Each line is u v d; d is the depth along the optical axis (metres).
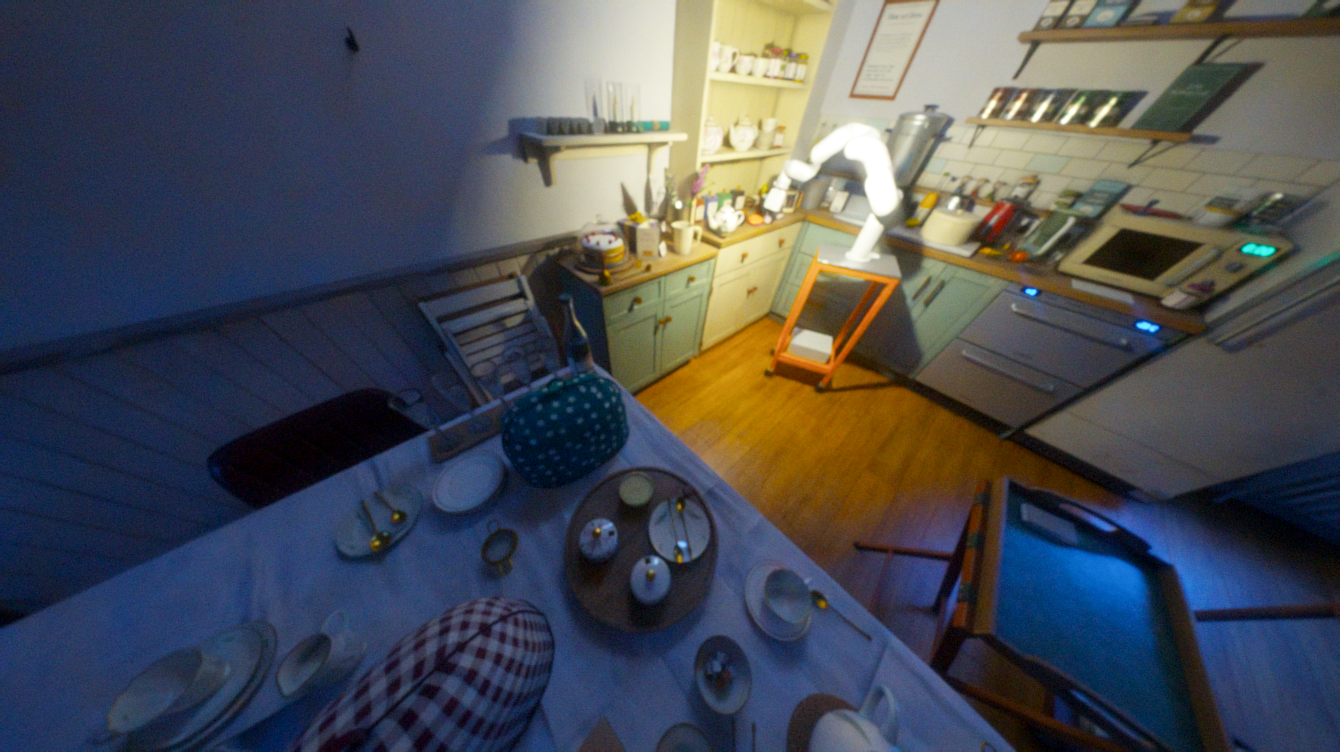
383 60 0.803
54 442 0.780
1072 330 1.409
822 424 1.858
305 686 0.419
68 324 0.721
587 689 0.480
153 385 0.834
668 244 1.573
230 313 0.835
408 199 0.992
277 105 0.738
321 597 0.546
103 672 0.466
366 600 0.546
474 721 0.332
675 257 1.454
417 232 1.056
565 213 1.366
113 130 0.630
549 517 0.667
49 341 0.714
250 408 0.998
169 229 0.737
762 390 2.047
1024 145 1.608
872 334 2.107
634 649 0.517
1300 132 1.148
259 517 0.635
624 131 1.192
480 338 1.341
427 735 0.305
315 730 0.303
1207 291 1.166
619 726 0.454
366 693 0.322
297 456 0.805
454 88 0.918
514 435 0.595
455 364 1.262
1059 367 1.498
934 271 1.689
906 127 1.656
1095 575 0.674
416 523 0.644
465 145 1.009
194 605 0.529
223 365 0.901
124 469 0.889
